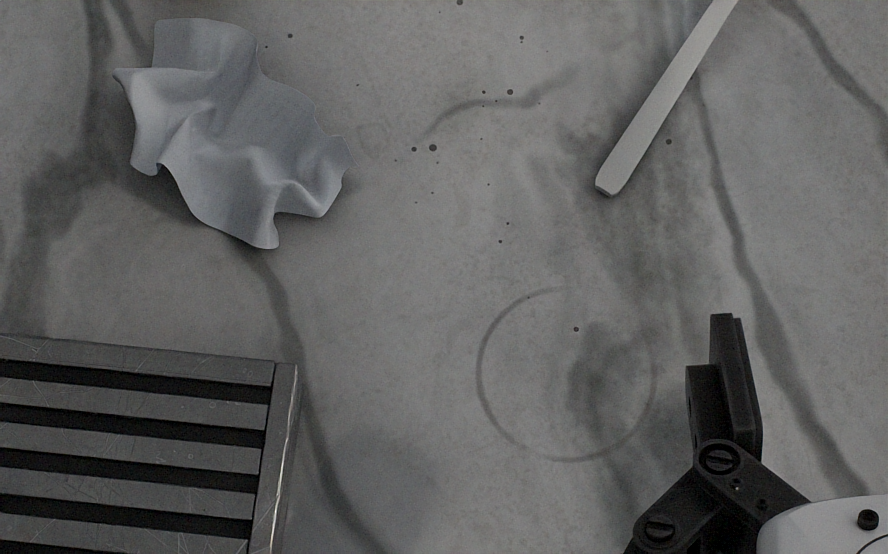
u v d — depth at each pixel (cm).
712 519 34.0
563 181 50.8
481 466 48.0
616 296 49.6
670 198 50.5
